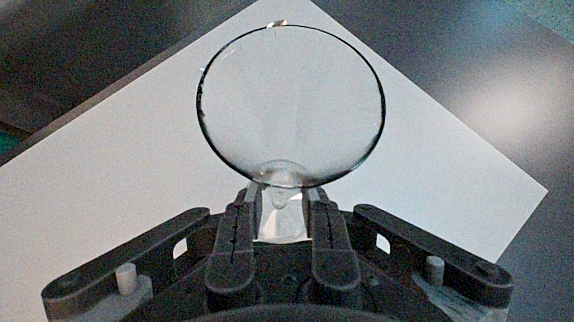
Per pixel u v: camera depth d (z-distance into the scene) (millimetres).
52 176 395
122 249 82
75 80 544
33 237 364
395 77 461
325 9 518
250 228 85
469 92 454
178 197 385
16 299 338
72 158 405
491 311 66
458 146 417
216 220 112
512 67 473
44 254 357
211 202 383
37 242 362
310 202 125
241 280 57
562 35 1432
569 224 378
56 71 505
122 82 455
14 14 403
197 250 107
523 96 452
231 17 508
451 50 485
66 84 537
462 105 445
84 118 429
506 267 358
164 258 88
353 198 387
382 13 515
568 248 367
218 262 64
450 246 82
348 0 527
